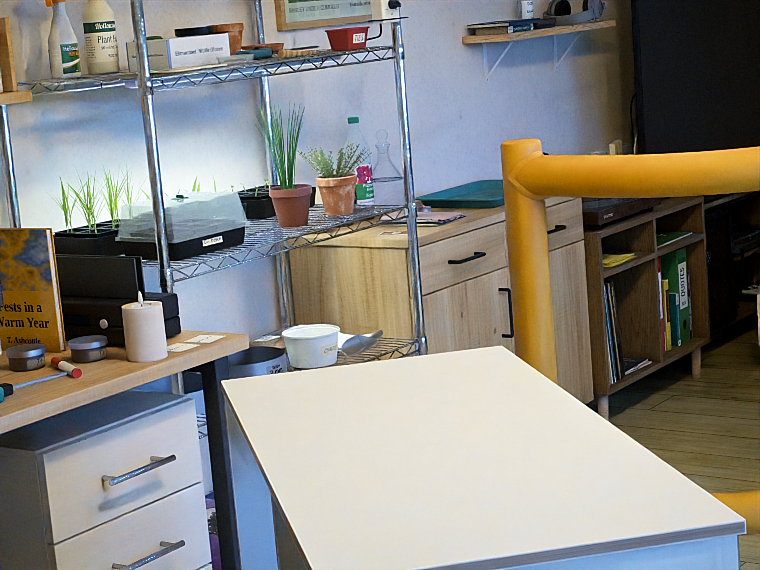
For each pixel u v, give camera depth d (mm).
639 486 1962
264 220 4322
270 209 3982
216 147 4157
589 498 1932
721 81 6094
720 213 5823
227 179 4196
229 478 3200
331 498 2015
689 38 5858
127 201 3684
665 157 2967
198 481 3189
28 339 3170
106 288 3203
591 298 4938
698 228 5492
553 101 5540
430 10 4920
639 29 5540
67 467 2905
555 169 3092
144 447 3062
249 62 3638
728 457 4656
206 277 4144
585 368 4912
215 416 3180
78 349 3024
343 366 2725
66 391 2813
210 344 3103
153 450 3082
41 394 2806
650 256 5171
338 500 2004
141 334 2984
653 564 1823
